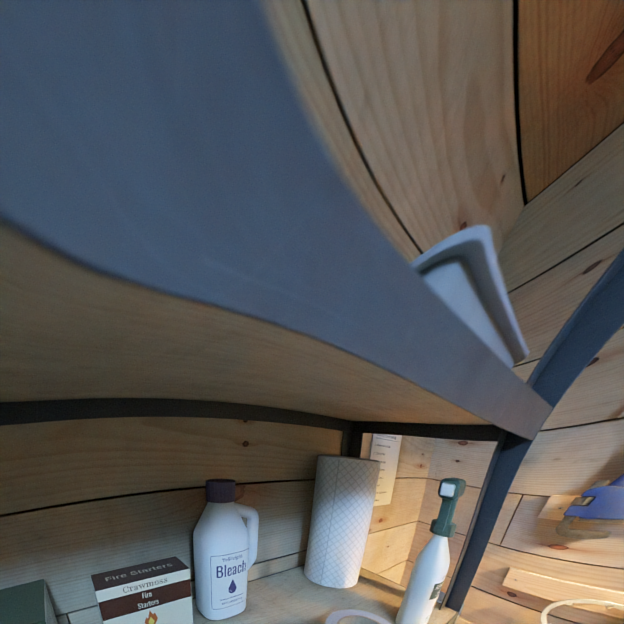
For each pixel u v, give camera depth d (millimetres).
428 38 400
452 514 371
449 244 159
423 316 114
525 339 659
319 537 578
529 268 650
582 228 609
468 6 418
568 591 672
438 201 507
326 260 78
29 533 363
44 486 351
